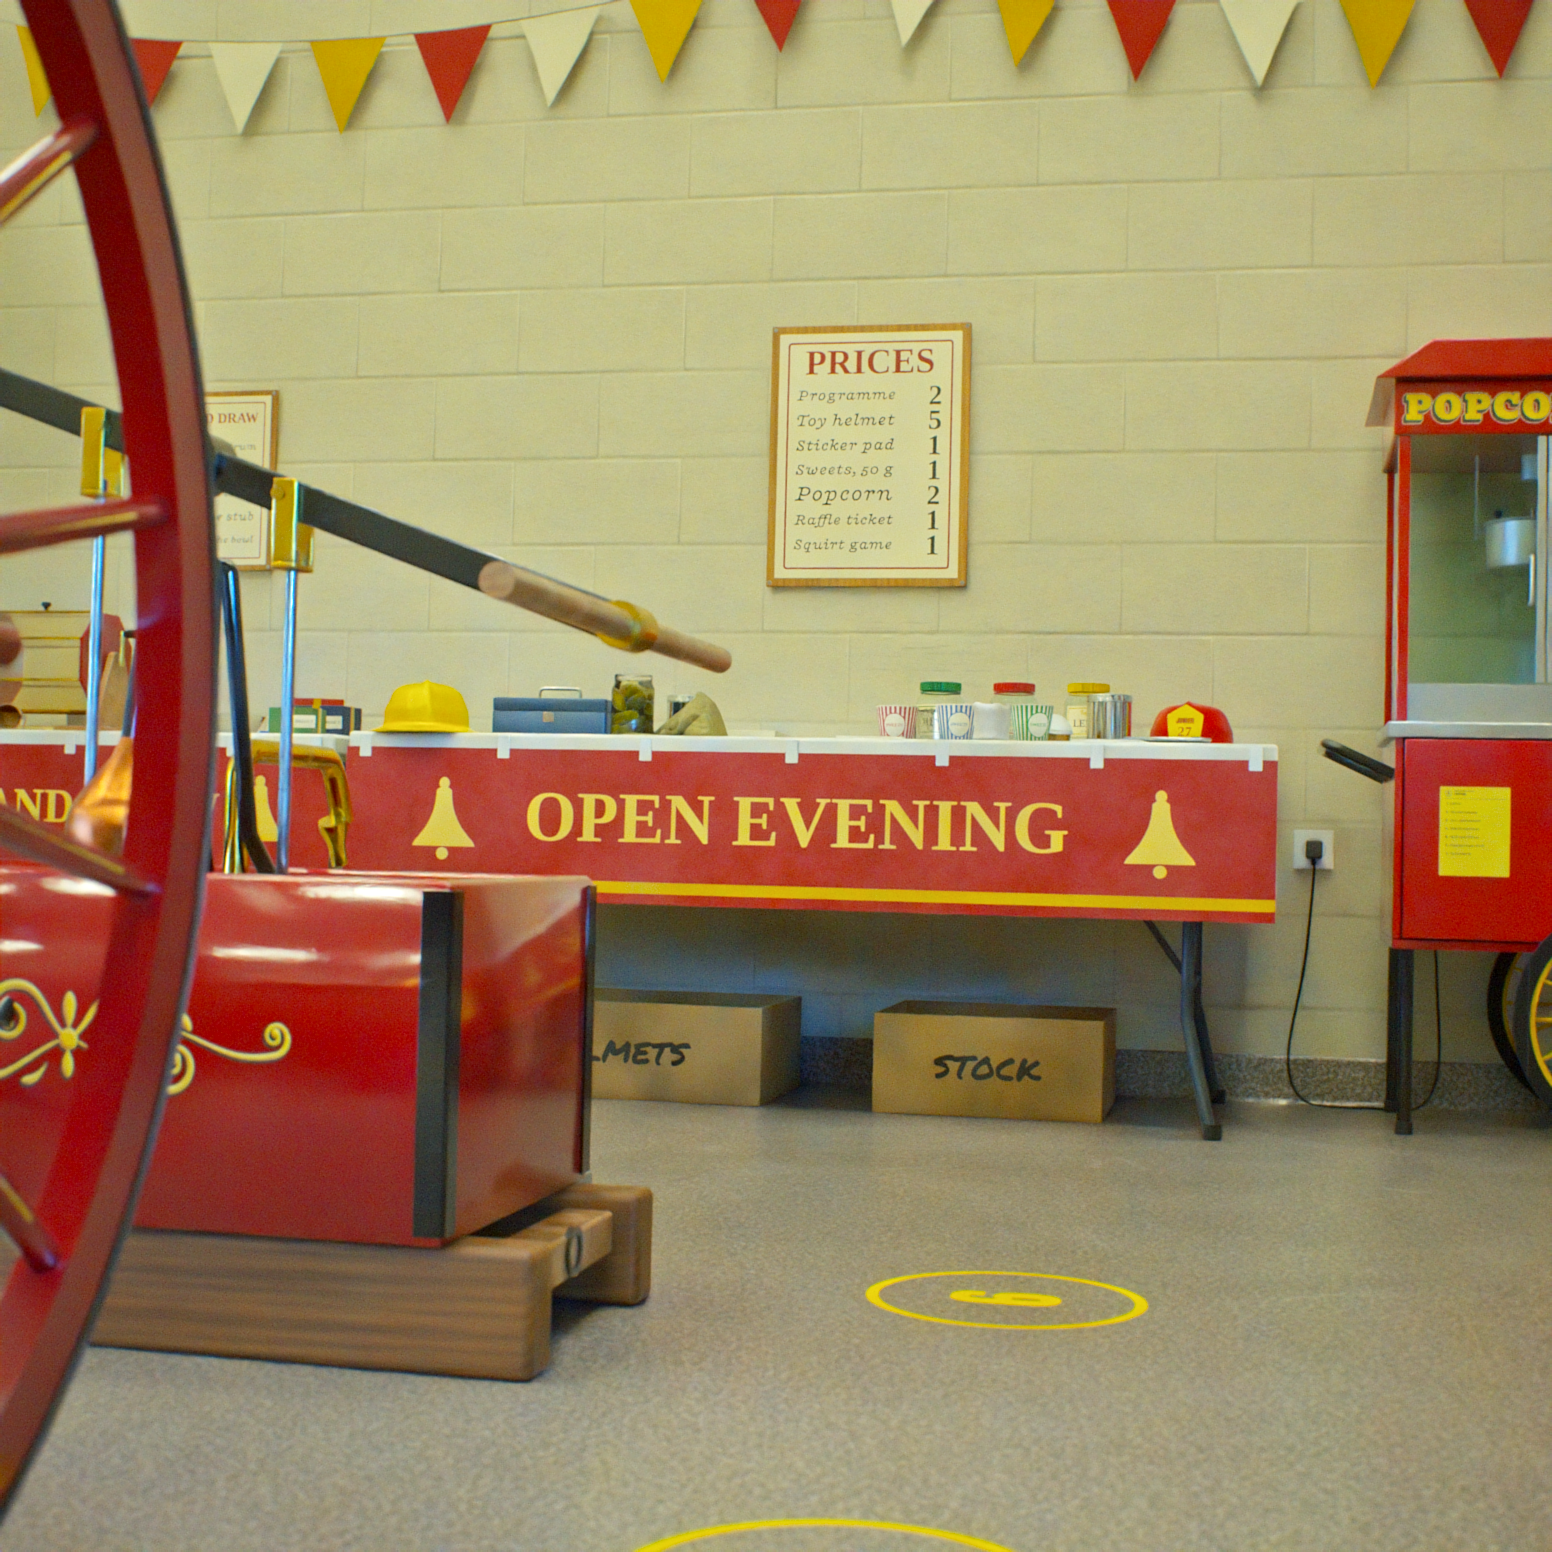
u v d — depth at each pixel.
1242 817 4.101
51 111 5.535
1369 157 4.855
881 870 4.237
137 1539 1.652
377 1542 1.664
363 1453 1.905
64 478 5.487
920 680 5.019
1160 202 4.947
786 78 5.139
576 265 5.228
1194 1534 1.734
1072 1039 4.397
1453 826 4.264
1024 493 4.986
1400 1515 1.793
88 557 5.464
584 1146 2.618
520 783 4.397
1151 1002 4.885
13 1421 1.303
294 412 5.364
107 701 5.106
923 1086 4.455
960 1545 1.695
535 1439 1.967
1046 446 4.980
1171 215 4.941
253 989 2.223
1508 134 4.795
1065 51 5.005
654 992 4.986
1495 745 4.254
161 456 1.484
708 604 5.128
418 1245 2.178
